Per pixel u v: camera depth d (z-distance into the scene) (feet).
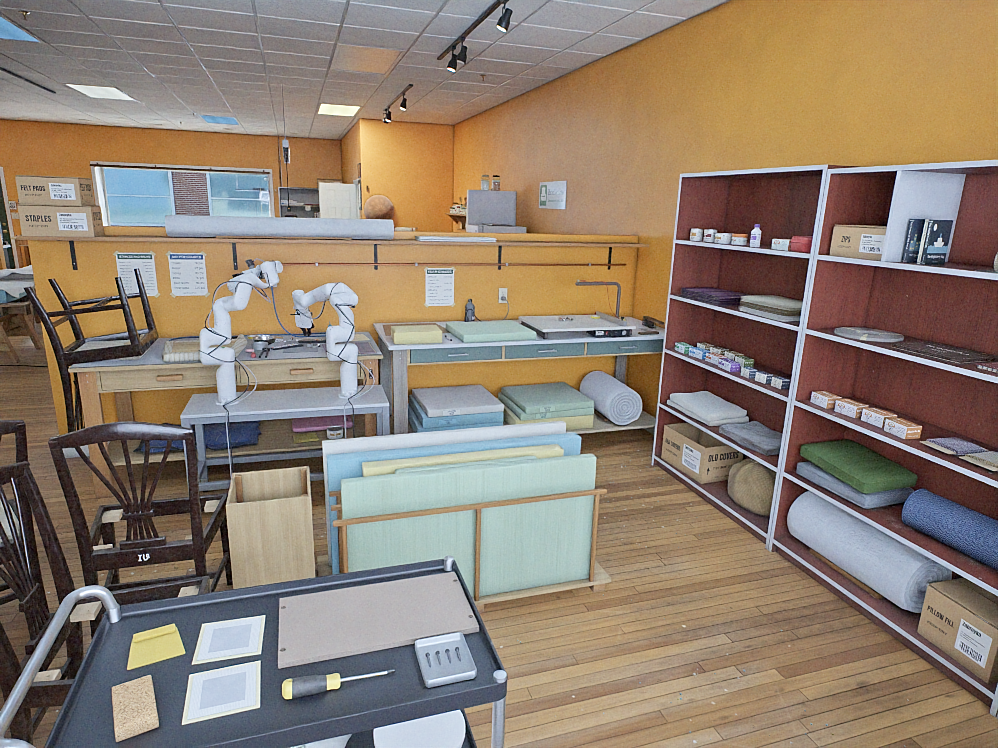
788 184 11.666
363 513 8.263
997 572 7.731
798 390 10.192
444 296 15.635
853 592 9.394
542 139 22.873
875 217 9.780
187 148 42.620
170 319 13.848
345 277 14.780
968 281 8.642
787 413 10.388
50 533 6.474
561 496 9.000
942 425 9.102
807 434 10.499
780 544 10.704
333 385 15.343
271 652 4.133
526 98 24.170
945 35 8.799
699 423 12.826
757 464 11.685
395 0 13.675
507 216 25.912
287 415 11.378
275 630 4.345
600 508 12.348
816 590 9.874
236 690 3.795
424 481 8.427
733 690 7.751
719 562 10.575
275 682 3.878
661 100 15.517
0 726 3.149
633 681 7.847
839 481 9.636
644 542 11.136
